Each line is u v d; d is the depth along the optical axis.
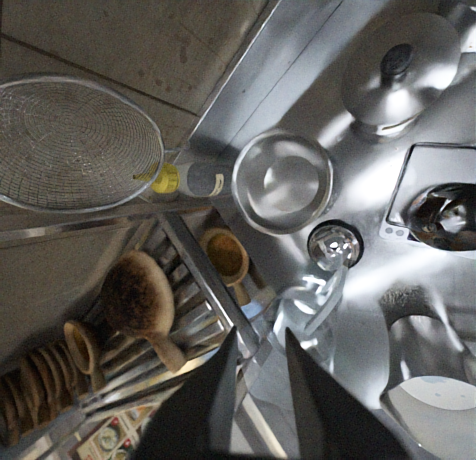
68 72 0.192
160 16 0.196
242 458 0.058
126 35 0.194
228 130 0.373
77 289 0.628
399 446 0.060
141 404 0.662
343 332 0.362
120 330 0.457
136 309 0.434
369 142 0.294
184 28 0.216
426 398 0.261
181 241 0.440
